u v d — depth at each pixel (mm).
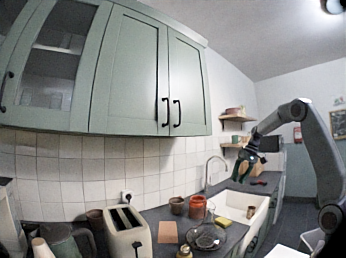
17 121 279
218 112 1494
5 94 257
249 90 2354
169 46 706
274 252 267
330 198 111
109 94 489
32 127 310
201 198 788
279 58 1599
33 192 452
